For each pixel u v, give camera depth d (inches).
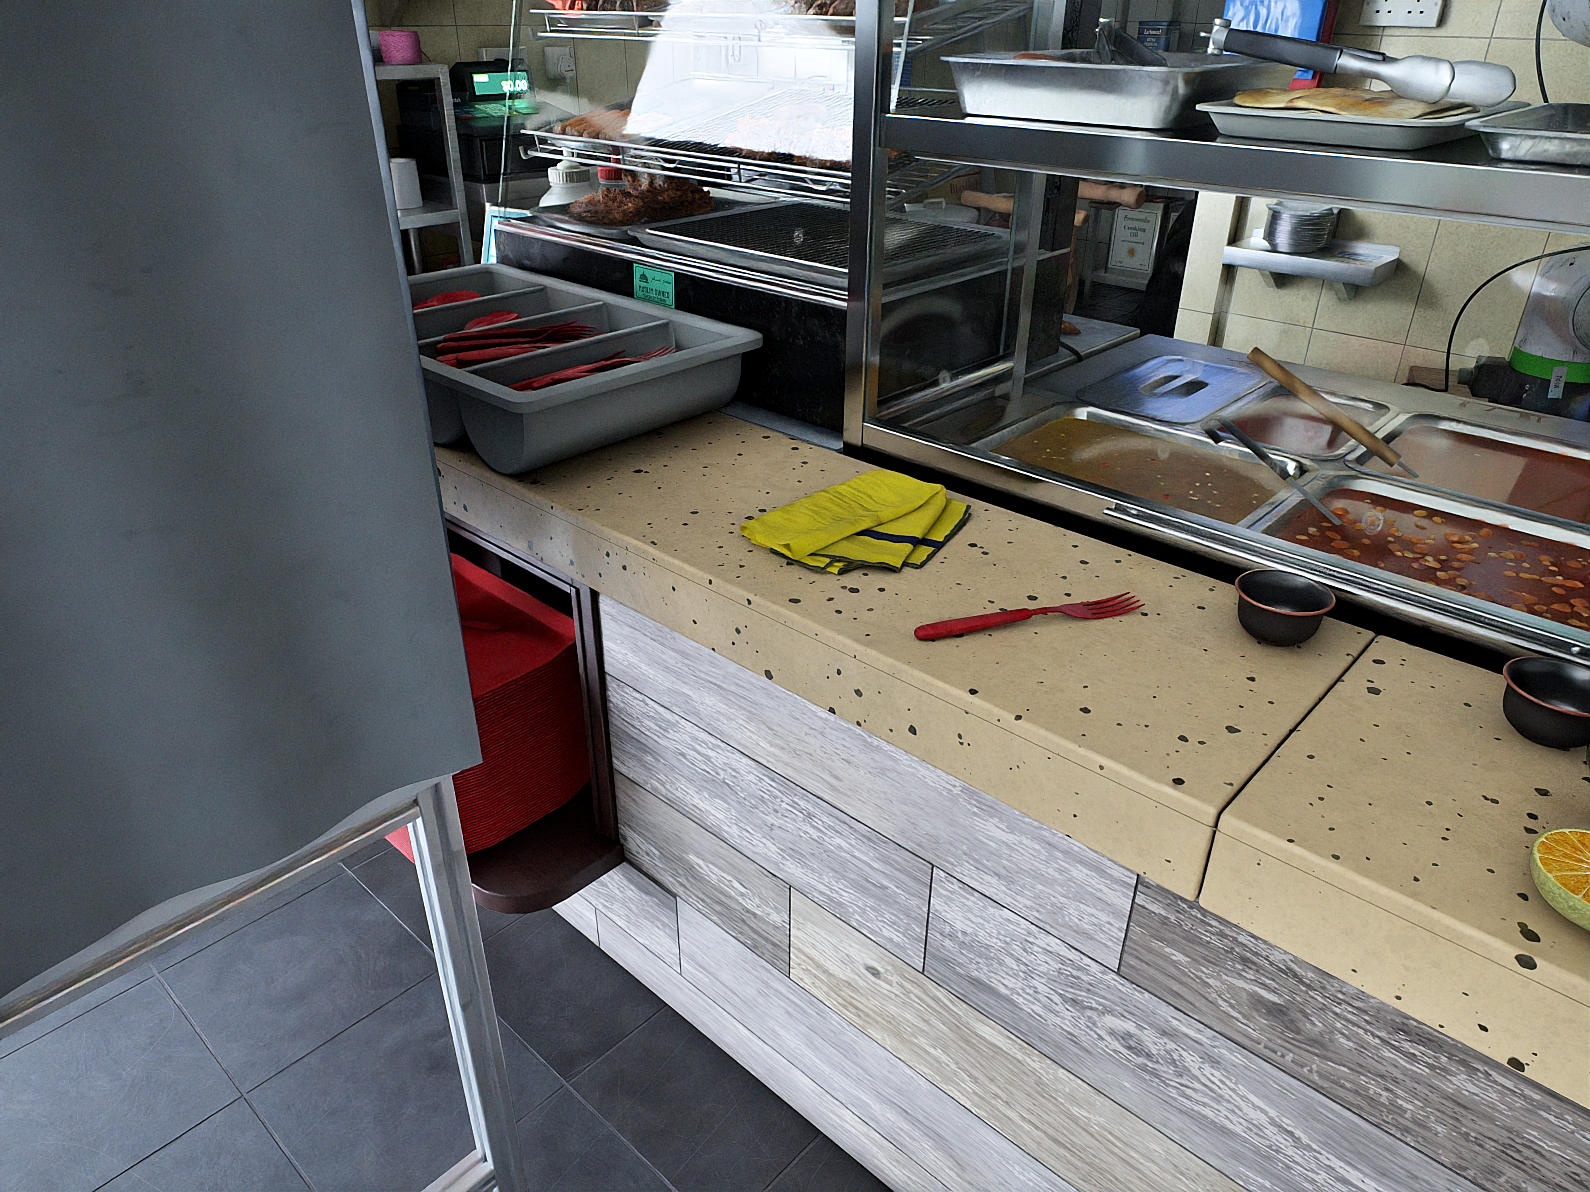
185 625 26.25
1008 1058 42.56
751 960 53.45
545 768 57.90
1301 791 26.05
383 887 69.48
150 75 22.27
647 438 46.57
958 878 40.80
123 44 21.74
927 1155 48.92
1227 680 30.31
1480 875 23.59
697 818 52.15
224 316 24.91
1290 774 26.62
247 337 25.43
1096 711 28.91
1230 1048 34.75
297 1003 61.42
